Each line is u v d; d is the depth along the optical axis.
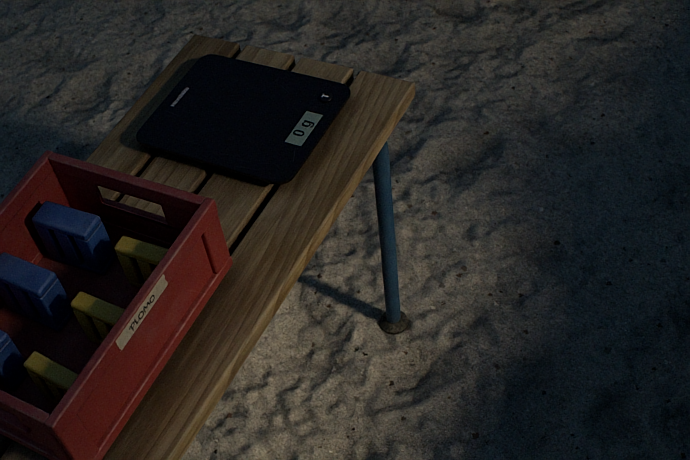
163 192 0.982
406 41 1.920
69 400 0.844
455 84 1.808
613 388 1.337
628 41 1.777
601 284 1.451
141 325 0.923
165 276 0.919
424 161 1.700
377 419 1.401
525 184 1.613
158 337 0.959
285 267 1.037
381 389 1.431
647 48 1.754
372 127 1.141
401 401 1.410
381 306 1.523
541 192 1.594
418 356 1.451
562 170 1.613
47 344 1.024
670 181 1.543
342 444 1.389
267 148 1.131
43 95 2.087
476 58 1.841
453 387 1.403
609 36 1.798
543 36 1.839
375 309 1.523
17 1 2.368
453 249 1.562
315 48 1.971
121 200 1.162
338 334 1.511
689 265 1.432
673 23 1.782
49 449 0.927
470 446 1.338
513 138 1.686
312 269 1.605
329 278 1.585
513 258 1.522
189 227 0.941
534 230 1.547
